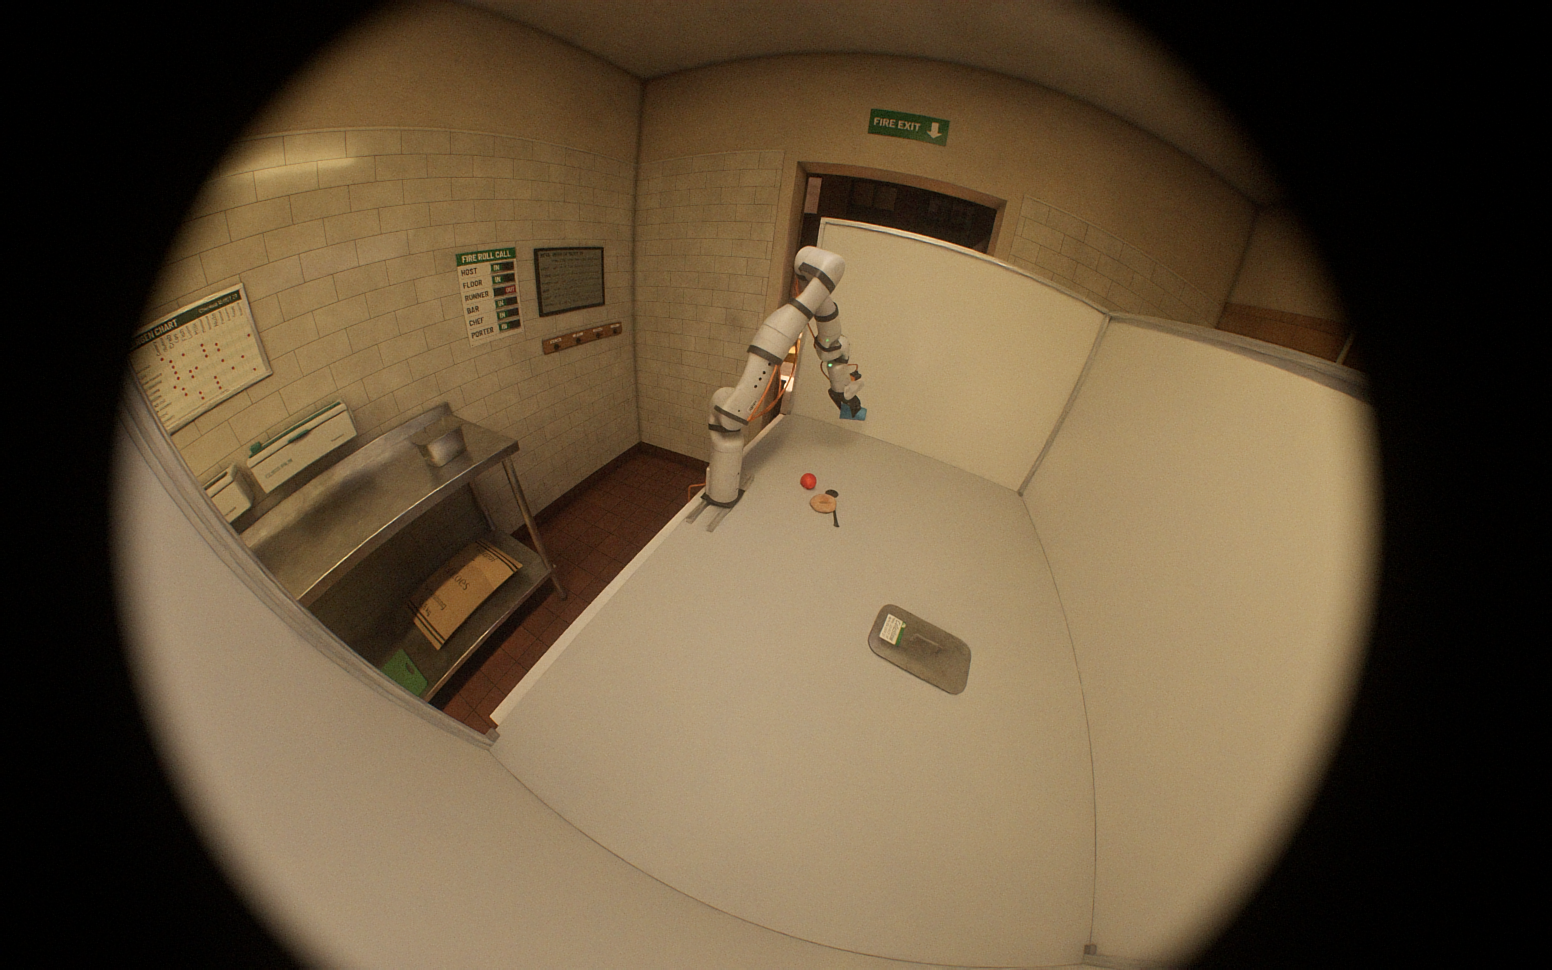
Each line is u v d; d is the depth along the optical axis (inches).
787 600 30.11
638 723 20.28
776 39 22.77
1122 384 26.06
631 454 99.66
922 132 30.30
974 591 32.45
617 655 24.13
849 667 25.20
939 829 14.83
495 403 51.60
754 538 36.05
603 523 77.24
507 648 49.44
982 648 26.72
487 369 47.15
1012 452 48.80
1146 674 14.94
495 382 49.83
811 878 13.02
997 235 37.26
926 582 33.10
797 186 46.84
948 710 22.07
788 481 45.29
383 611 38.51
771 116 36.98
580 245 51.77
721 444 33.78
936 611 30.12
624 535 74.97
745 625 27.67
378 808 3.45
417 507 26.68
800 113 35.12
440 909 2.26
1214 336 10.48
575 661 23.11
